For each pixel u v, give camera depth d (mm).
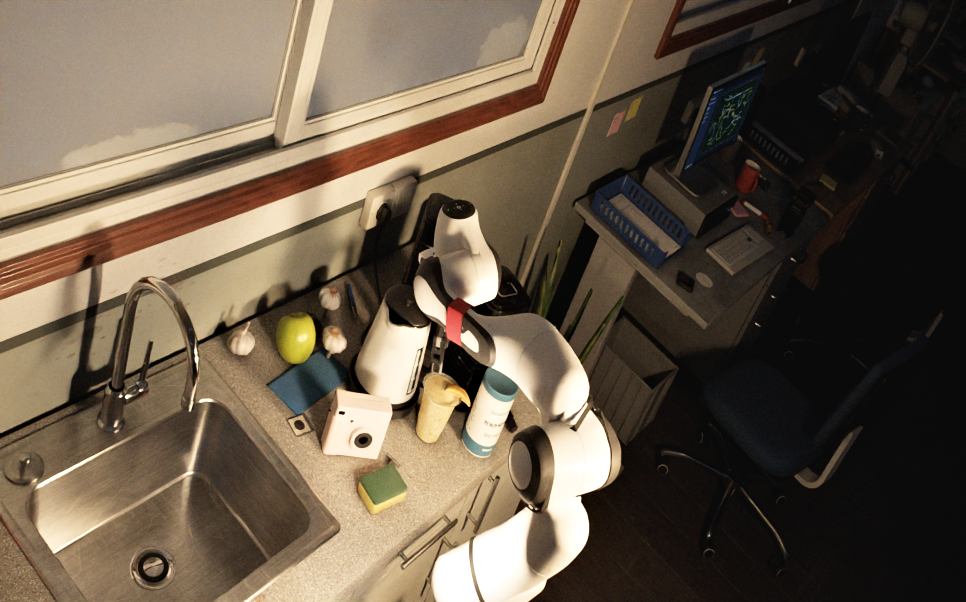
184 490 2241
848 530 4349
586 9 3027
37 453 1955
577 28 3045
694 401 4548
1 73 1634
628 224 3672
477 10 2591
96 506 2073
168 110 1956
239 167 2113
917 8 5661
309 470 2174
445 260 1958
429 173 2773
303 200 2356
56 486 1948
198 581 2105
